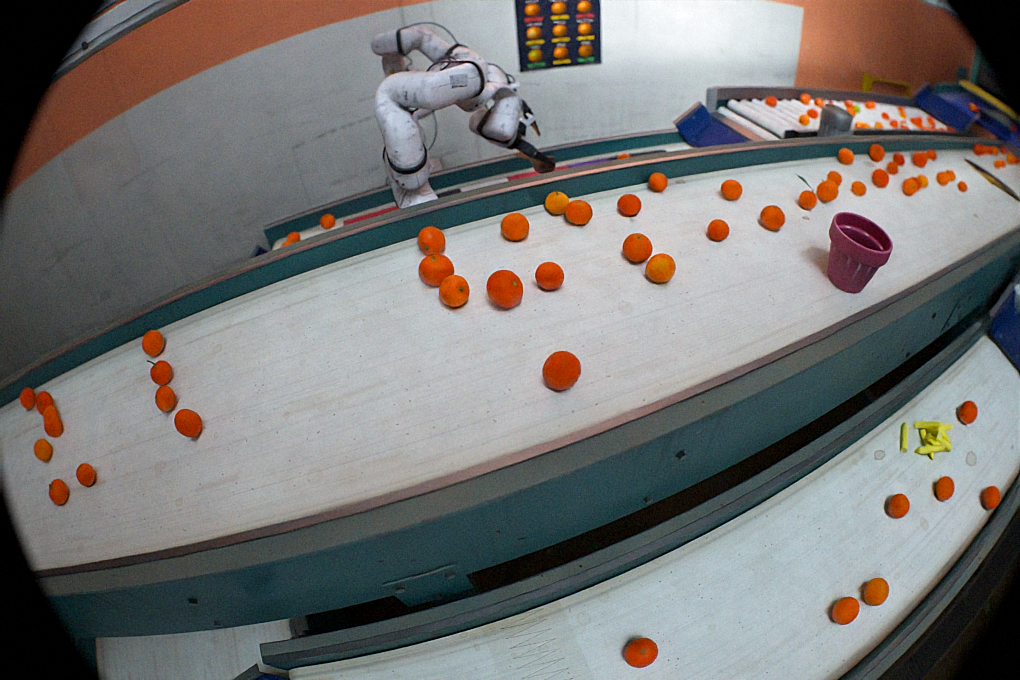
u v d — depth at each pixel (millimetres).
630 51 2570
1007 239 897
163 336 872
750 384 634
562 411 691
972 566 583
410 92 890
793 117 1791
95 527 545
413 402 718
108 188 1883
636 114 2914
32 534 506
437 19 2100
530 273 908
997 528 616
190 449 666
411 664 686
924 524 735
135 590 446
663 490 732
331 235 967
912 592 641
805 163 1232
